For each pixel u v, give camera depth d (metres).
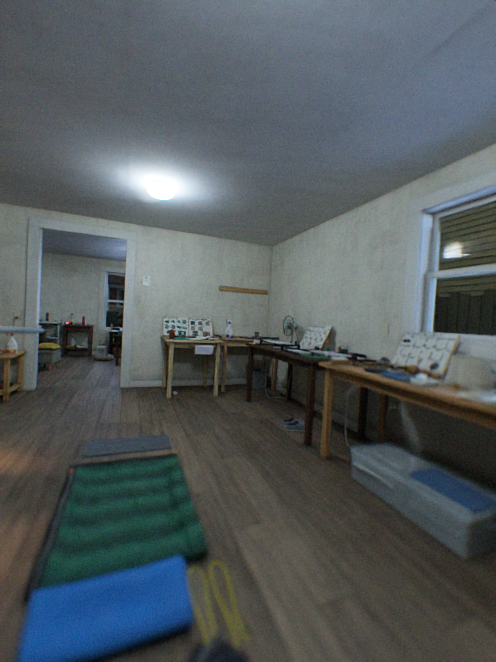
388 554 1.382
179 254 4.368
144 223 4.067
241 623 1.031
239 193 2.918
